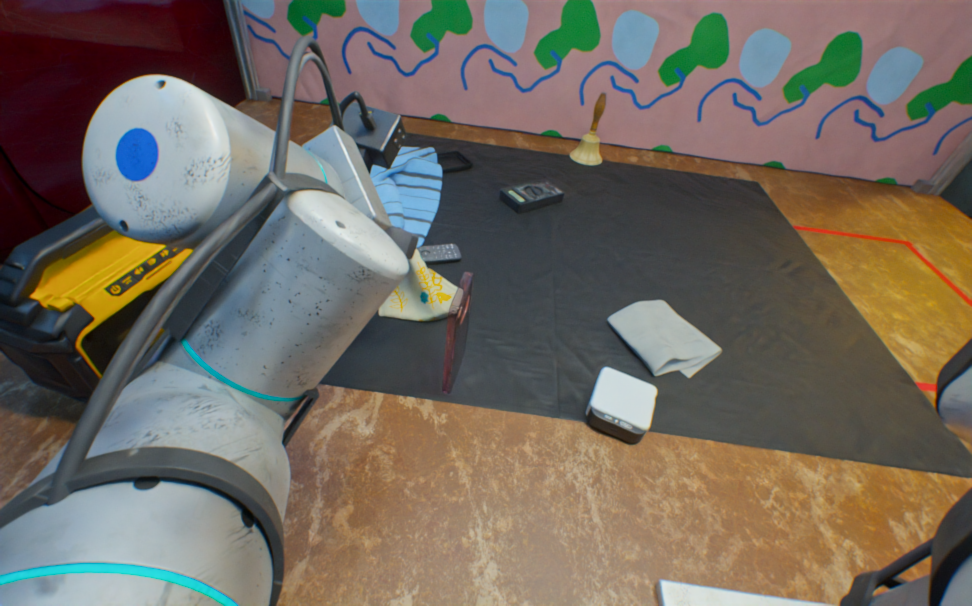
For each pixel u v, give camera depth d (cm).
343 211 28.0
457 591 41.5
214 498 17.4
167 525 15.4
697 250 88.5
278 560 18.9
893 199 116.2
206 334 26.3
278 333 26.3
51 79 107.6
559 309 71.5
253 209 22.4
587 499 49.1
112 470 15.9
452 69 115.0
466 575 42.5
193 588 14.3
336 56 116.0
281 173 24.4
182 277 18.9
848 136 116.3
